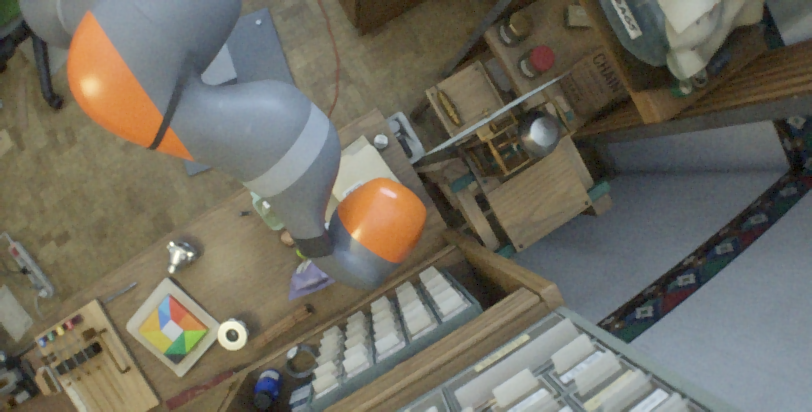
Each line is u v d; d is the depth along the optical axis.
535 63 1.111
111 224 1.666
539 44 1.210
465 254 0.897
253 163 0.515
